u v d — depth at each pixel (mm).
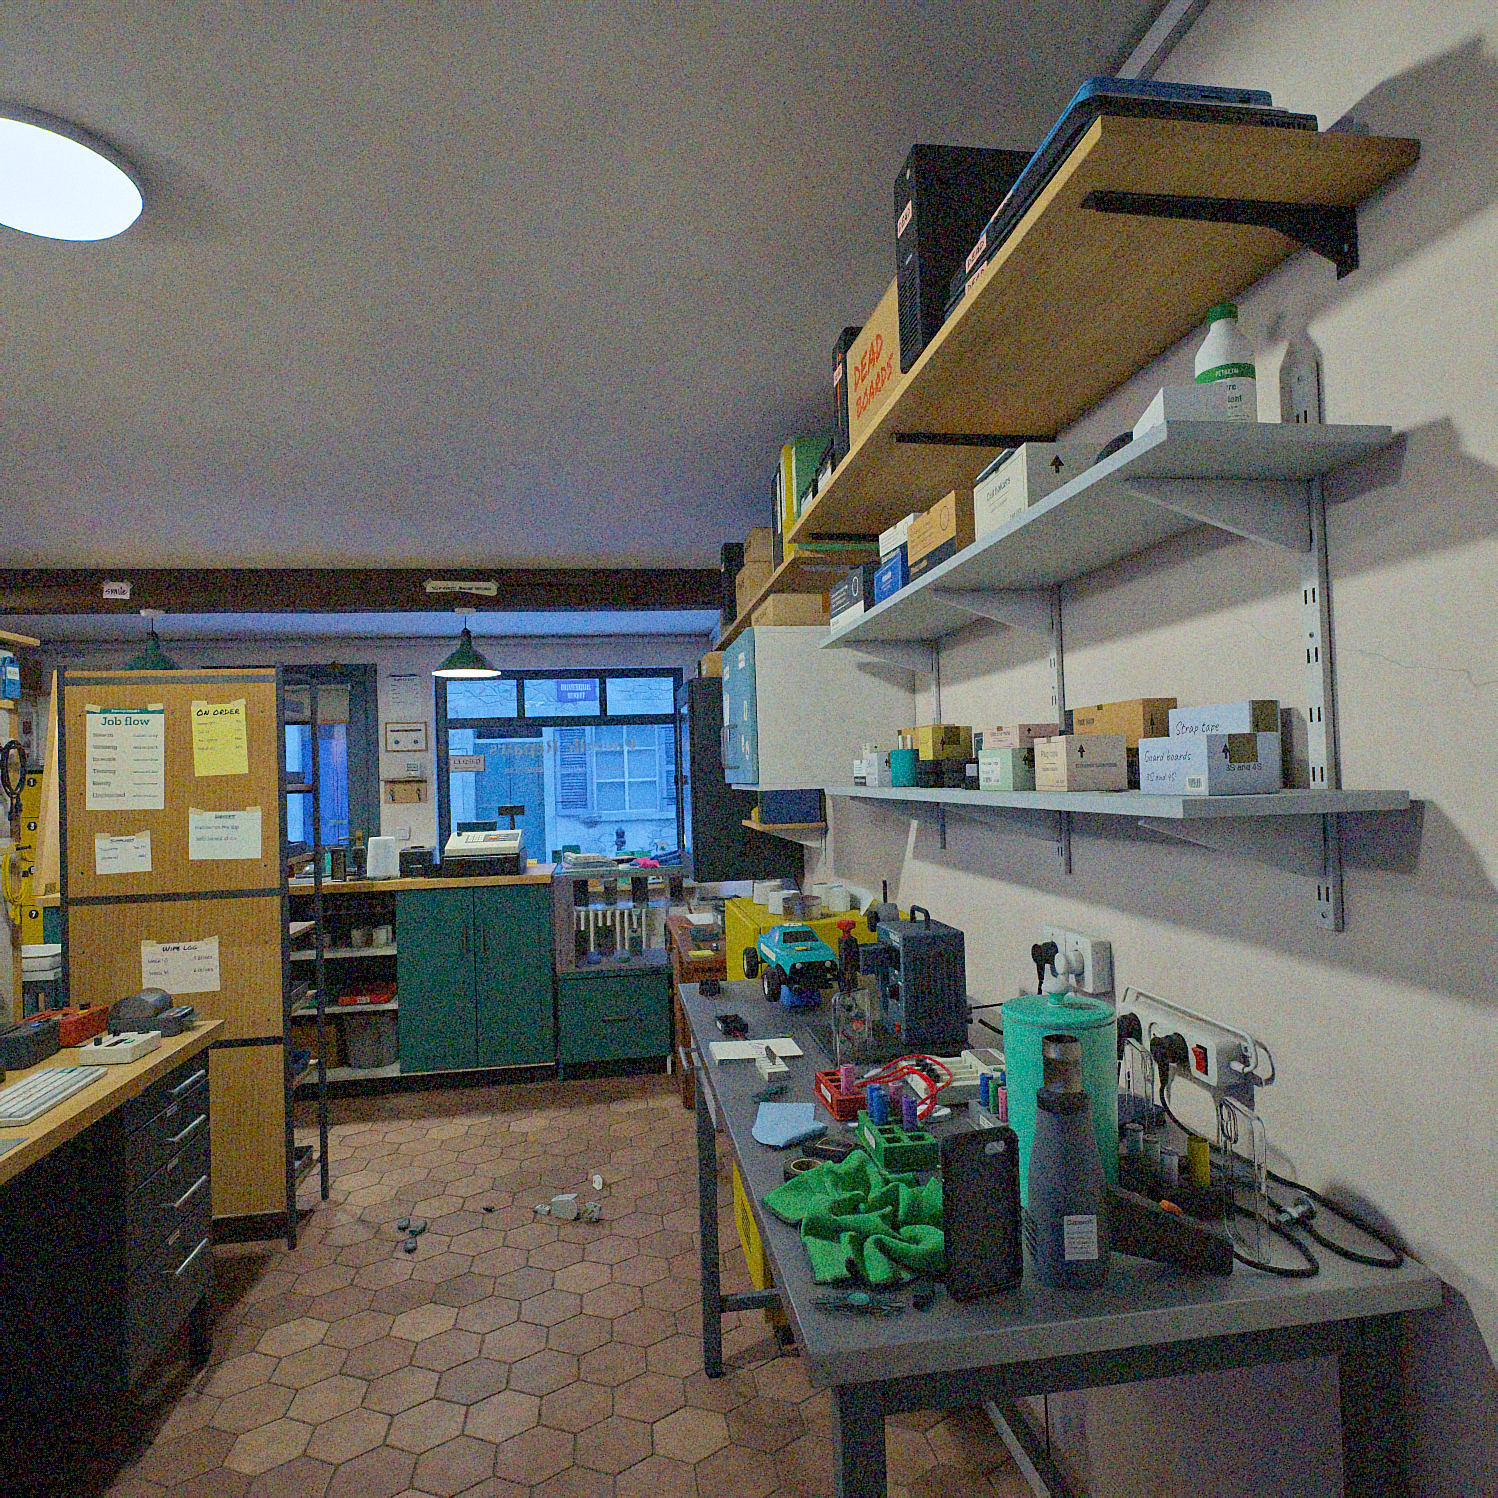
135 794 2811
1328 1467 1060
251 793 2859
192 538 3752
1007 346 1268
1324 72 1008
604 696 6725
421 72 1337
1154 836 1362
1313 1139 1069
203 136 1453
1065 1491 1574
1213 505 1012
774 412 2638
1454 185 861
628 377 2377
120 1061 2008
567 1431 2011
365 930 4372
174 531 3643
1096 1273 884
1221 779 928
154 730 2823
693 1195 3119
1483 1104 858
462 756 6449
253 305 1964
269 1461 1948
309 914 4558
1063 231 999
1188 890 1285
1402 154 892
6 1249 1881
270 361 2224
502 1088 4272
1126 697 1424
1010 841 1847
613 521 3703
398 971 4196
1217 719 1126
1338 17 987
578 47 1301
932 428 1565
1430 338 890
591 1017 4330
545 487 3246
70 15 1220
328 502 3337
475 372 2319
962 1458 1893
